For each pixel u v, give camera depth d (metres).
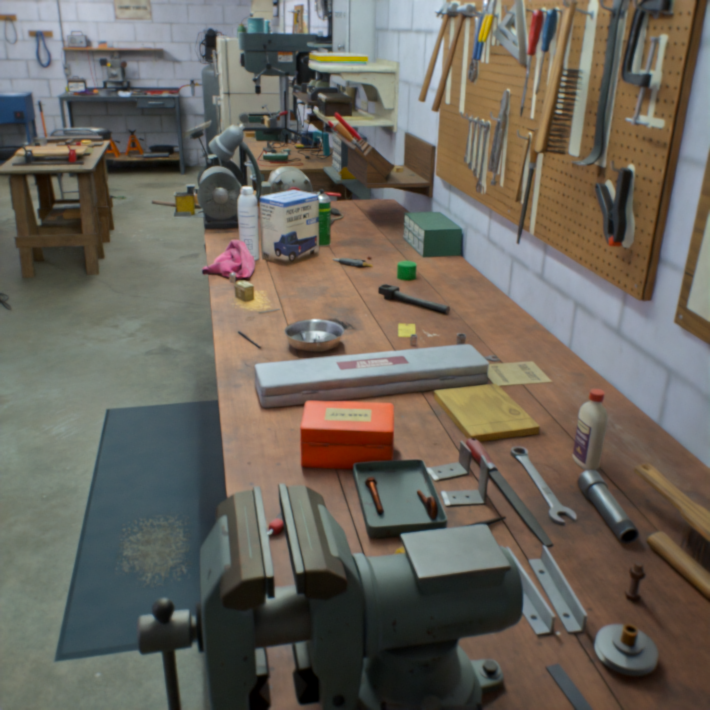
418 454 1.412
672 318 1.482
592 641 0.988
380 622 0.785
